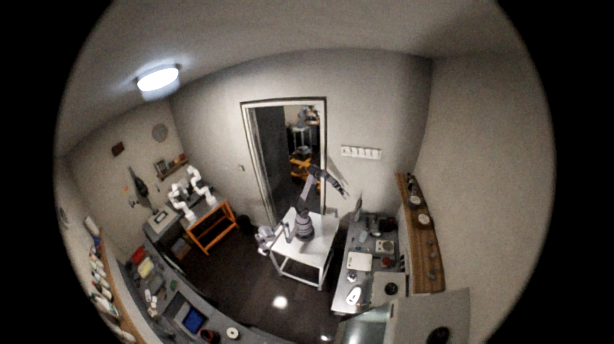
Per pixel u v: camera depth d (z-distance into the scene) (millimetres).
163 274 843
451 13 127
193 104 1635
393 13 278
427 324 196
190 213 1732
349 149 1304
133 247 1147
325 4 296
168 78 573
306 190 1167
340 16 381
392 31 440
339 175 1493
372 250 1209
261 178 1921
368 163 1329
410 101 944
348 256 1180
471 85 367
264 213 2258
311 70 1079
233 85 1340
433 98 809
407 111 991
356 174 1426
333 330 1074
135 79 402
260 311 1308
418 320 226
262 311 1311
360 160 1341
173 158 2060
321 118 1264
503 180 214
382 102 1033
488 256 196
